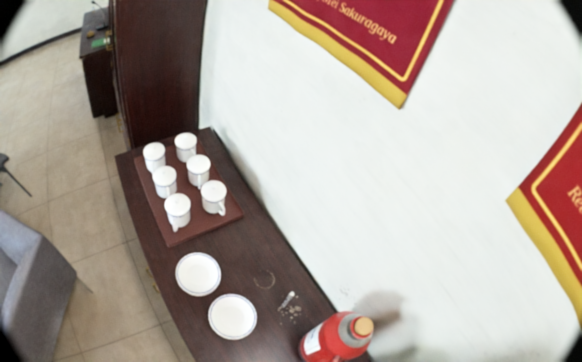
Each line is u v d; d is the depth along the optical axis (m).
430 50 0.411
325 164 0.750
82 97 2.466
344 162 0.688
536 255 0.340
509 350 0.398
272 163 0.978
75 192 1.816
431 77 0.430
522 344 0.369
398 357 0.723
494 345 0.433
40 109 2.223
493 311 0.431
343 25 0.522
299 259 1.039
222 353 0.754
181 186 1.089
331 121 0.679
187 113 1.418
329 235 0.835
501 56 0.311
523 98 0.305
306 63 0.679
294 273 0.980
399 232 0.607
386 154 0.574
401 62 0.458
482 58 0.339
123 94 1.103
